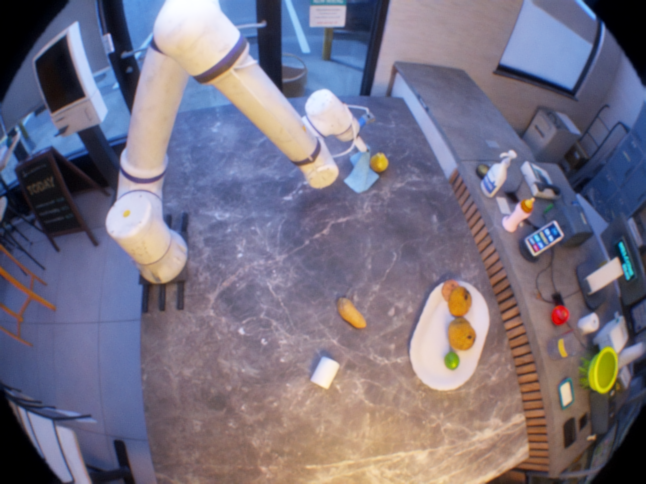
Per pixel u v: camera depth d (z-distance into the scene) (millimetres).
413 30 1489
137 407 1387
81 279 1726
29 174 1235
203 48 405
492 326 950
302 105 1437
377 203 1163
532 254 987
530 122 2345
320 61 3262
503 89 1967
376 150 1309
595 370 662
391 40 1554
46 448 528
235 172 1188
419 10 1351
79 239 1878
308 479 684
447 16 1384
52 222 1587
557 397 761
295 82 2597
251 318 912
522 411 793
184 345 846
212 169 1190
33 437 509
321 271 1008
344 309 901
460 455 727
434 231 1123
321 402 805
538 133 2227
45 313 1538
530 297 954
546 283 988
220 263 992
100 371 1446
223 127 1323
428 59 1704
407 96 1696
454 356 836
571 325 903
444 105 1477
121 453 1190
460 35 1517
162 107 598
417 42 1575
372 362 874
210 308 914
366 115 976
